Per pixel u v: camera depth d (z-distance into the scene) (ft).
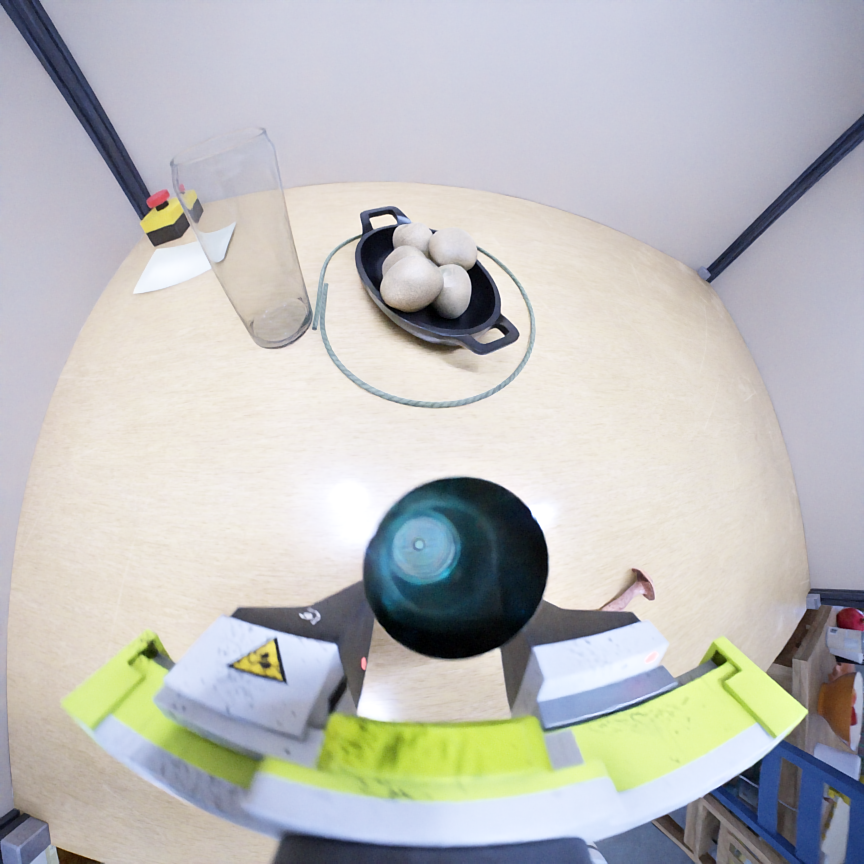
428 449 0.728
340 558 0.602
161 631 0.415
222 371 0.706
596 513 0.738
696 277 1.651
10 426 0.330
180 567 0.501
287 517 0.612
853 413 0.638
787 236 0.838
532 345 0.884
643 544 0.725
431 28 0.436
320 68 0.537
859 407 0.597
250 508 0.600
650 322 1.130
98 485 0.493
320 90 0.638
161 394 0.642
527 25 0.403
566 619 0.223
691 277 1.602
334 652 0.176
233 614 0.195
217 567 0.529
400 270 0.612
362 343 0.806
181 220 0.849
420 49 0.523
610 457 0.809
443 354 0.834
